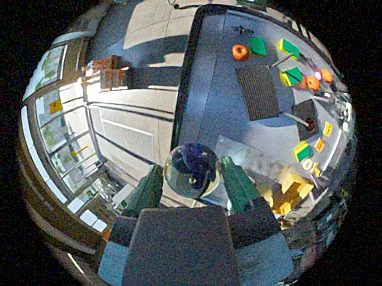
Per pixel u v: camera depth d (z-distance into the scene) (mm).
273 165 379
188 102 434
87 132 2801
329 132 158
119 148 2473
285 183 370
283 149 336
